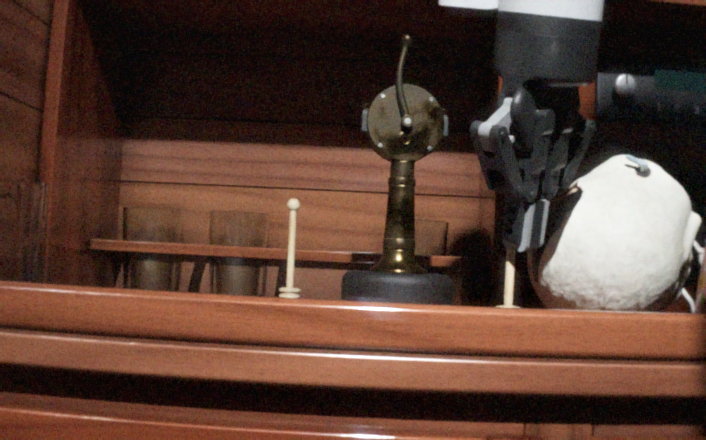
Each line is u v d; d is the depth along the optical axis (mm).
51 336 525
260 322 525
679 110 917
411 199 756
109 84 994
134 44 1076
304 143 1068
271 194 1064
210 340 527
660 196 696
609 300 681
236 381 523
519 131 587
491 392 521
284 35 1055
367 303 529
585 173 928
